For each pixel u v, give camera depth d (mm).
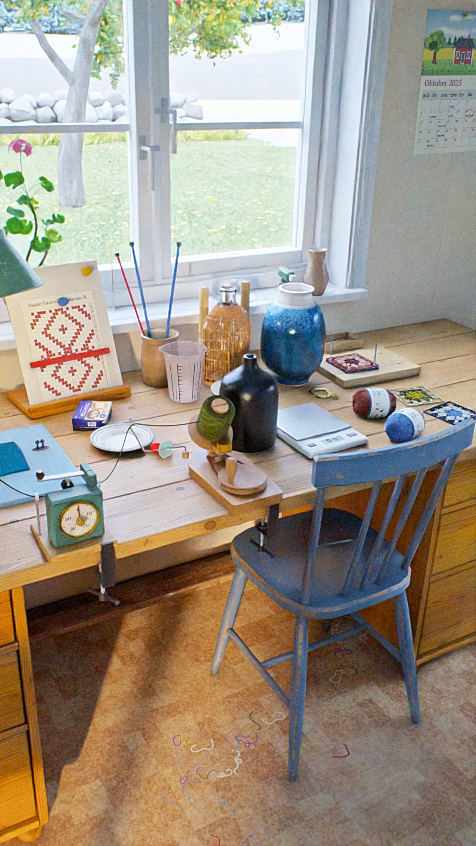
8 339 1859
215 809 1736
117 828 1687
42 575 1287
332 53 2140
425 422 1823
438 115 2264
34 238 1803
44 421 1774
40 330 1800
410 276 2457
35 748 1529
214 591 2443
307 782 1807
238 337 1906
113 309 2026
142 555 2366
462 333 2432
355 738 1928
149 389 1959
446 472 1663
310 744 1908
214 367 1951
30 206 1793
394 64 2128
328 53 2155
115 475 1556
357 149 2176
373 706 2025
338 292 2305
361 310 2413
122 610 2150
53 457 1593
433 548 1912
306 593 1667
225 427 1530
